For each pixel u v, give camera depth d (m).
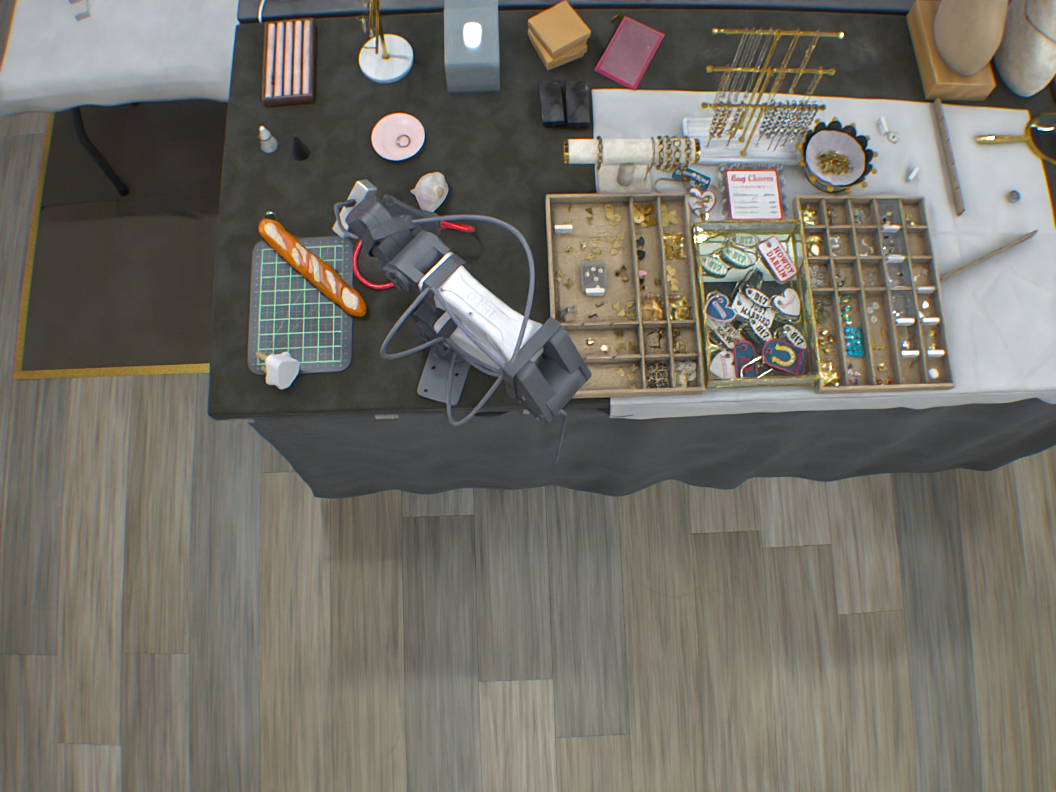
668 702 2.371
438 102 1.768
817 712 2.367
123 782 2.293
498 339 1.309
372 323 1.659
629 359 1.629
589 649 2.401
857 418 1.886
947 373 1.635
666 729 2.354
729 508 2.495
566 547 2.464
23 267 2.633
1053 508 2.504
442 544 2.461
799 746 2.346
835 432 2.011
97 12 2.022
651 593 2.438
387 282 1.678
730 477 2.336
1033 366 1.658
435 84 1.777
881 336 1.662
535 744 2.341
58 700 2.340
